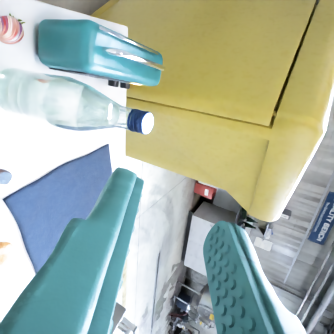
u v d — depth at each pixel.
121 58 0.443
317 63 0.698
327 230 3.751
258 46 0.812
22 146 0.476
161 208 3.136
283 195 0.879
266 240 4.364
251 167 0.865
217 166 0.971
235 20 0.958
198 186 4.143
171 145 1.051
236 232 0.083
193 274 5.662
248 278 0.063
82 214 0.693
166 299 4.774
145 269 3.260
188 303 4.999
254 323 0.053
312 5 0.911
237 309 0.059
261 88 0.679
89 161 0.655
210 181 1.137
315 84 0.648
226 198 4.434
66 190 0.611
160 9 1.179
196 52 0.864
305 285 4.262
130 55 0.413
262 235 4.379
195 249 4.485
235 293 0.064
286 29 0.843
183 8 1.131
